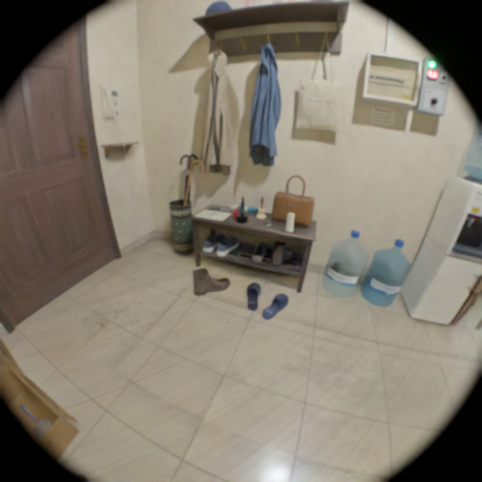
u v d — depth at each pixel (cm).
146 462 59.4
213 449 65.9
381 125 110.5
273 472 58.6
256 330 119.7
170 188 192.7
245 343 111.5
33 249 111.6
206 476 57.3
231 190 170.9
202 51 127.0
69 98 108.4
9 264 98.0
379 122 110.0
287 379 92.7
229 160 149.6
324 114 115.7
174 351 105.1
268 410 79.9
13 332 100.6
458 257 94.4
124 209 179.9
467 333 105.7
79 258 146.1
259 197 164.6
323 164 135.7
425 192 115.9
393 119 105.8
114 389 83.4
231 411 79.5
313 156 135.8
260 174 155.9
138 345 106.5
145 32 131.1
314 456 62.6
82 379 84.9
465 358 90.0
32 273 113.2
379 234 140.8
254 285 146.8
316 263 171.2
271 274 169.8
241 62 122.9
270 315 126.4
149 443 65.6
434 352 97.8
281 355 104.7
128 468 56.4
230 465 61.0
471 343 98.2
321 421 74.5
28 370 82.3
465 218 85.2
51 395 74.6
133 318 123.3
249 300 138.5
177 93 148.5
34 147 98.8
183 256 191.1
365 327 119.7
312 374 94.5
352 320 125.3
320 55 100.8
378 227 139.0
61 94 102.7
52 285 127.5
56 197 120.3
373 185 128.6
